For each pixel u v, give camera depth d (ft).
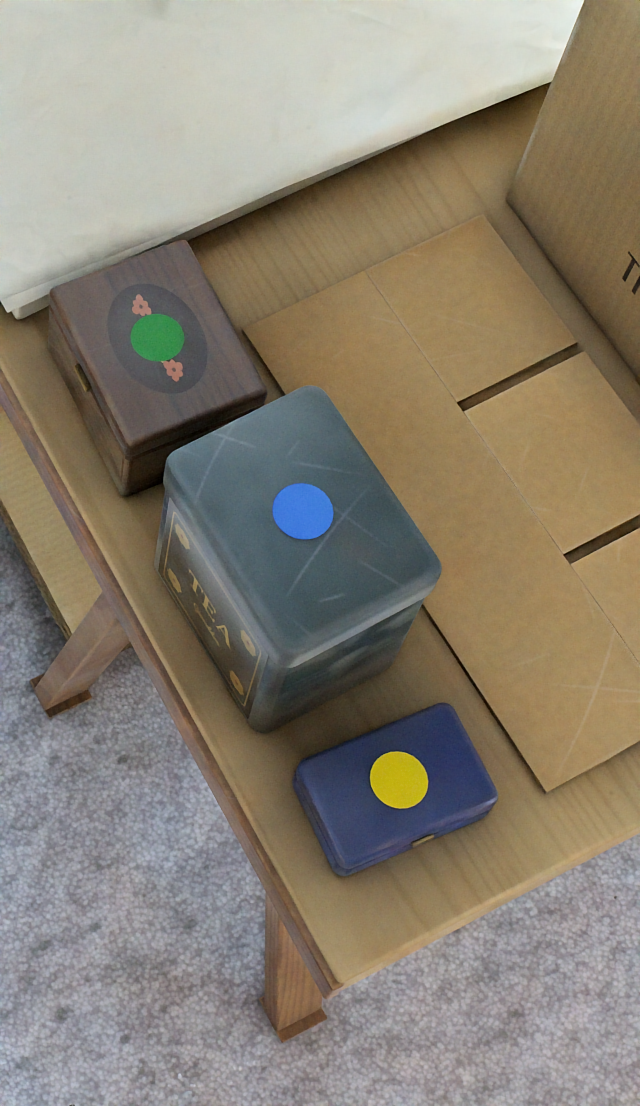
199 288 3.433
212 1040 5.449
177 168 3.712
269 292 3.672
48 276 3.608
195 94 3.789
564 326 3.617
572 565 3.403
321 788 3.143
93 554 3.449
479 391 3.560
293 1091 5.386
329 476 3.033
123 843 5.701
